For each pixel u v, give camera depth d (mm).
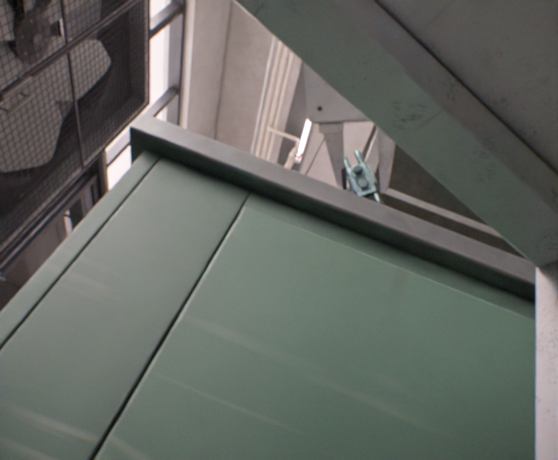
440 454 365
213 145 529
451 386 401
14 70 1943
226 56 4792
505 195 293
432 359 414
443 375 407
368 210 509
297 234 474
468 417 387
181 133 532
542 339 283
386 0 280
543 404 256
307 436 356
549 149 306
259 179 514
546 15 259
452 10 272
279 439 351
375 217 505
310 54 274
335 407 373
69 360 378
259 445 346
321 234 504
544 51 271
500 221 306
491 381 411
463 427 381
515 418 394
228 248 449
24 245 3002
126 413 343
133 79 2798
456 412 388
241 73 4863
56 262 429
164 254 454
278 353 392
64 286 416
